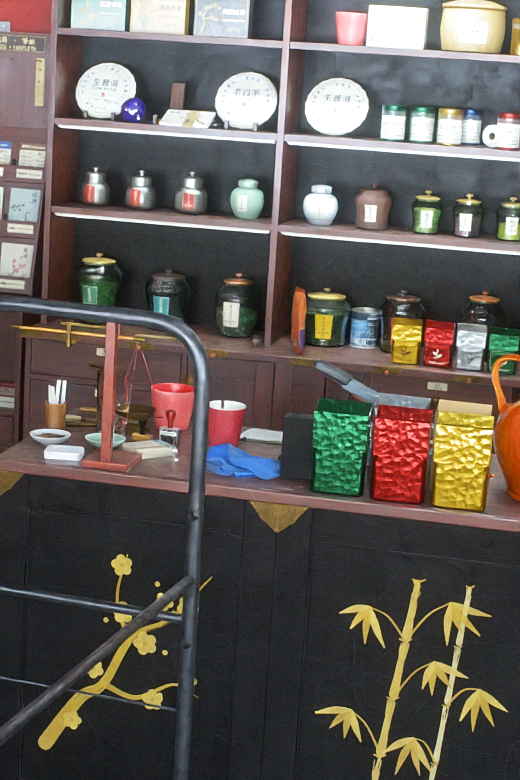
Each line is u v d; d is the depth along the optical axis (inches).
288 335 202.31
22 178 204.13
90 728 136.85
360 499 128.63
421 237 187.83
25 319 199.53
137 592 133.67
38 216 201.22
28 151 204.99
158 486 131.20
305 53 196.57
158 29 193.05
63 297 204.77
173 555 132.40
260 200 195.09
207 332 200.77
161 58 200.47
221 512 130.55
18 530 134.65
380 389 186.88
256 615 131.50
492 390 184.12
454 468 126.73
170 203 203.58
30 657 136.85
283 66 187.49
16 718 88.63
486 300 190.91
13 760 138.66
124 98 196.66
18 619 136.14
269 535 130.02
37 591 118.99
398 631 129.43
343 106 191.54
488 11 183.32
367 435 128.26
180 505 131.19
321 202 192.50
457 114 186.35
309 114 192.11
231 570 131.55
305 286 201.81
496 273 196.46
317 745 132.72
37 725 137.87
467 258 196.88
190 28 199.02
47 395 195.82
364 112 191.16
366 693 130.99
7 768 138.93
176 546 132.20
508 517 126.16
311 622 130.89
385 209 191.83
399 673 130.05
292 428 133.00
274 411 190.08
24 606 135.94
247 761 134.02
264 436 146.27
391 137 188.27
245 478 132.79
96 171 199.65
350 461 128.67
